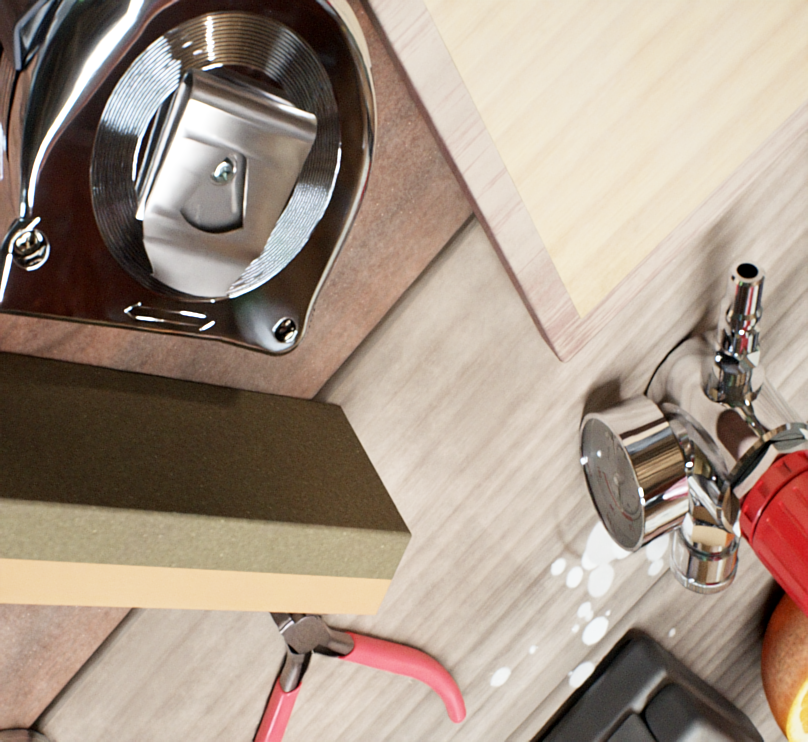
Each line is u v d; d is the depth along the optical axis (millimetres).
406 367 361
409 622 429
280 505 304
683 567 447
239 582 303
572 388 401
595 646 500
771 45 336
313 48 253
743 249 402
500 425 394
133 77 239
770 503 377
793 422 387
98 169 246
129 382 312
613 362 403
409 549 407
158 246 258
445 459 391
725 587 448
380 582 328
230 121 246
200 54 242
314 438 336
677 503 390
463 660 457
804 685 500
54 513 265
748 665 565
